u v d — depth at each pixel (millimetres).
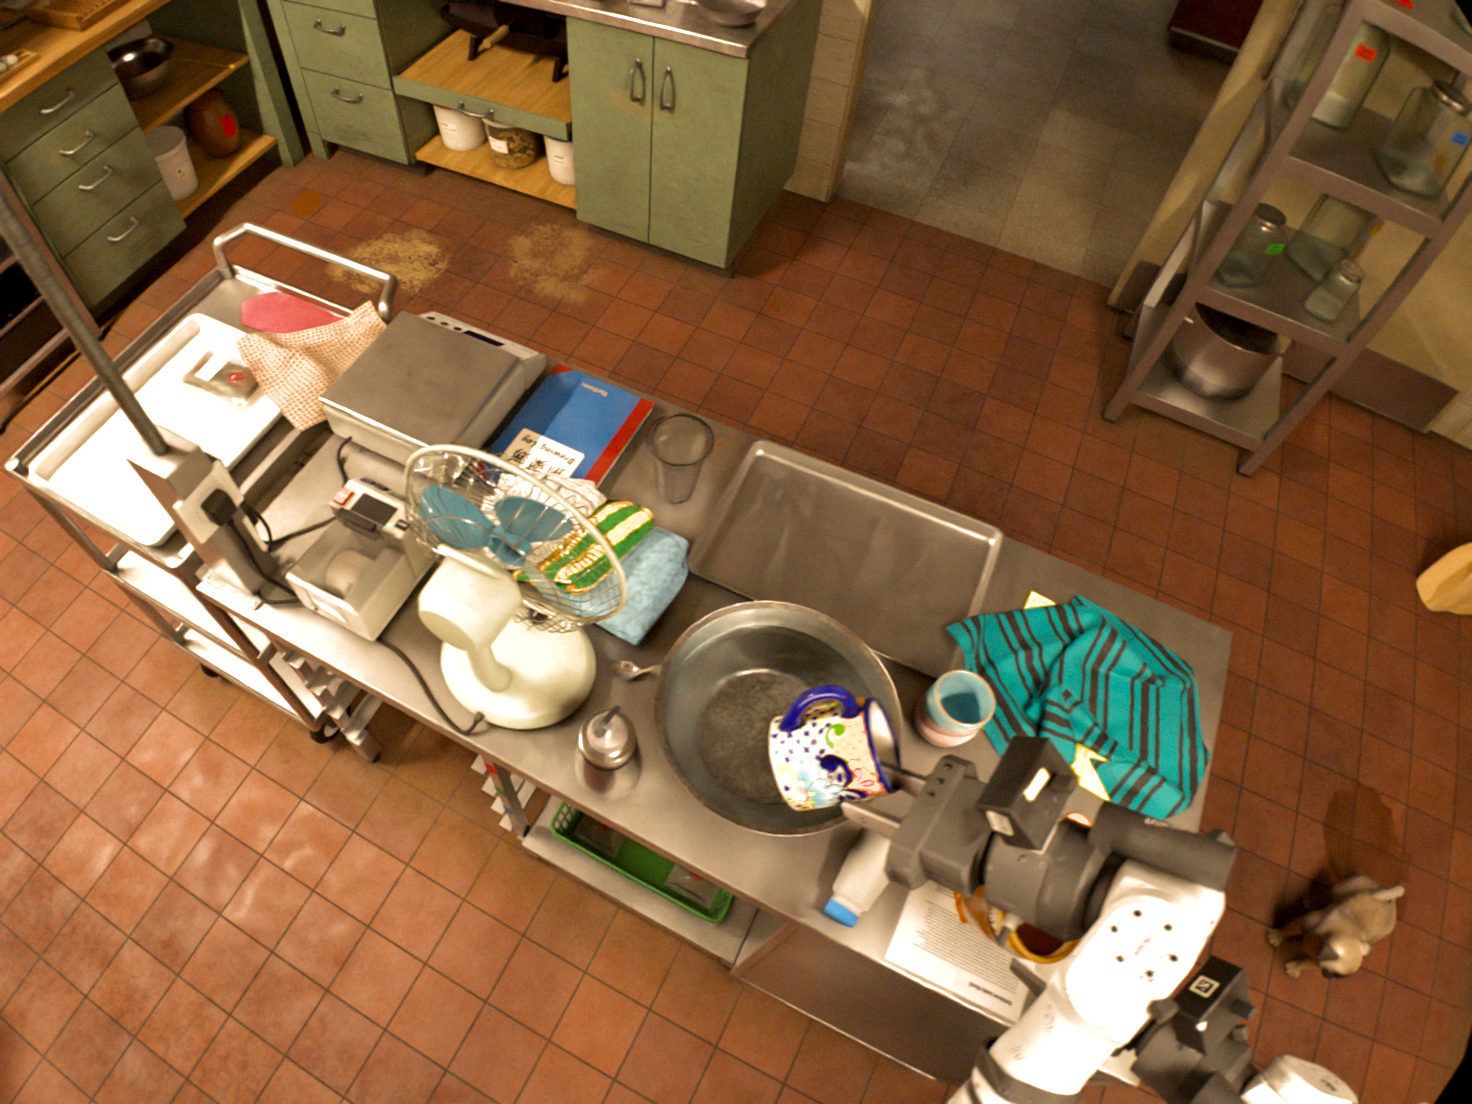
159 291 2941
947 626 1207
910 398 2593
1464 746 1934
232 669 1954
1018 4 3997
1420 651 2087
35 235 2436
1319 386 2081
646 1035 1695
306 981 1758
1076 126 3397
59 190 2473
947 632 1202
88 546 1618
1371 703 2016
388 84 2860
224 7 2798
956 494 2398
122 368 1548
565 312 2825
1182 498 2376
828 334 2746
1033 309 2797
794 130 2848
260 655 1575
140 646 2193
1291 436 2494
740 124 2346
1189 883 574
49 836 1924
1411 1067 1534
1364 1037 1592
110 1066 1658
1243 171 2245
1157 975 533
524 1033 1702
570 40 2395
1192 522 2331
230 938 1805
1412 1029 1582
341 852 1906
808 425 2544
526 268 2947
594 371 2680
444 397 1335
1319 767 1935
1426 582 2167
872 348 2709
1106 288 2853
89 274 2696
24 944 1789
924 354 2691
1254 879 1804
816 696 750
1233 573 2238
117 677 2146
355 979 1761
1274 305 2031
